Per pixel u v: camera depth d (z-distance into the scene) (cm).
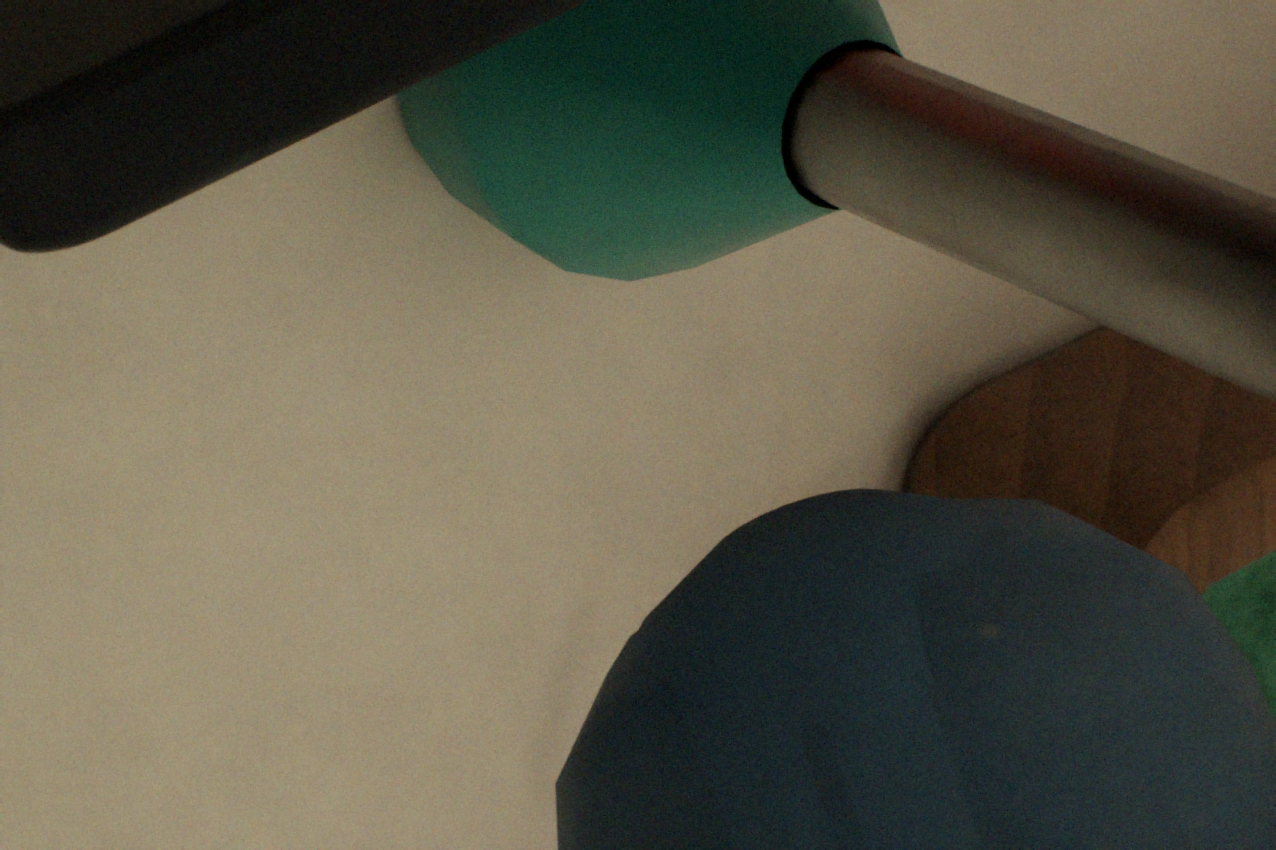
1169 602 8.5
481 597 25.4
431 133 22.9
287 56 12.5
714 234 22.3
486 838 26.3
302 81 12.5
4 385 22.3
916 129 20.3
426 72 12.6
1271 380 18.0
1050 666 8.1
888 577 8.3
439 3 12.5
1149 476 25.7
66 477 22.8
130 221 12.6
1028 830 7.9
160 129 12.5
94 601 23.3
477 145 22.4
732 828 8.1
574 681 26.3
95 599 23.3
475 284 24.4
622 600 26.3
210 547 23.7
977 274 27.5
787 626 8.2
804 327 26.5
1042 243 19.3
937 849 7.9
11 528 22.7
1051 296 19.5
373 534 24.6
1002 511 8.6
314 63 12.5
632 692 8.5
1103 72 27.5
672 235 22.4
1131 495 25.6
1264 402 26.5
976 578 8.3
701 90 21.4
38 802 23.6
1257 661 30.3
